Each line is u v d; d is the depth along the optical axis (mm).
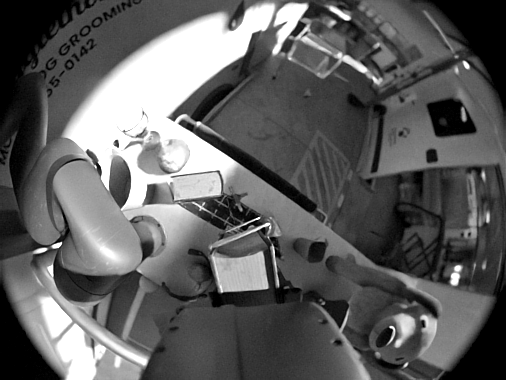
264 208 448
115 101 332
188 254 385
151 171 368
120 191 317
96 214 94
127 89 346
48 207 53
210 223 406
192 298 359
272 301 119
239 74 1140
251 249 136
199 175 292
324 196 1462
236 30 548
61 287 51
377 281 267
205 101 991
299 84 1483
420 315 82
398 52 1605
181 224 386
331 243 511
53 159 53
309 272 482
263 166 498
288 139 1384
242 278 118
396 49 1567
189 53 474
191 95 793
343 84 1745
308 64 1090
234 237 138
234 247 153
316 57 1144
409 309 114
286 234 463
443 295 268
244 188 436
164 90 541
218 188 300
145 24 169
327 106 1573
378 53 1978
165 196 377
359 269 358
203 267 359
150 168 368
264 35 870
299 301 84
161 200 374
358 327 212
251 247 143
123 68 256
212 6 270
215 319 67
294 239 470
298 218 476
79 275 67
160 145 328
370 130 1727
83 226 76
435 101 659
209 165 413
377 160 1490
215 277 114
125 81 309
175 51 395
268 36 931
